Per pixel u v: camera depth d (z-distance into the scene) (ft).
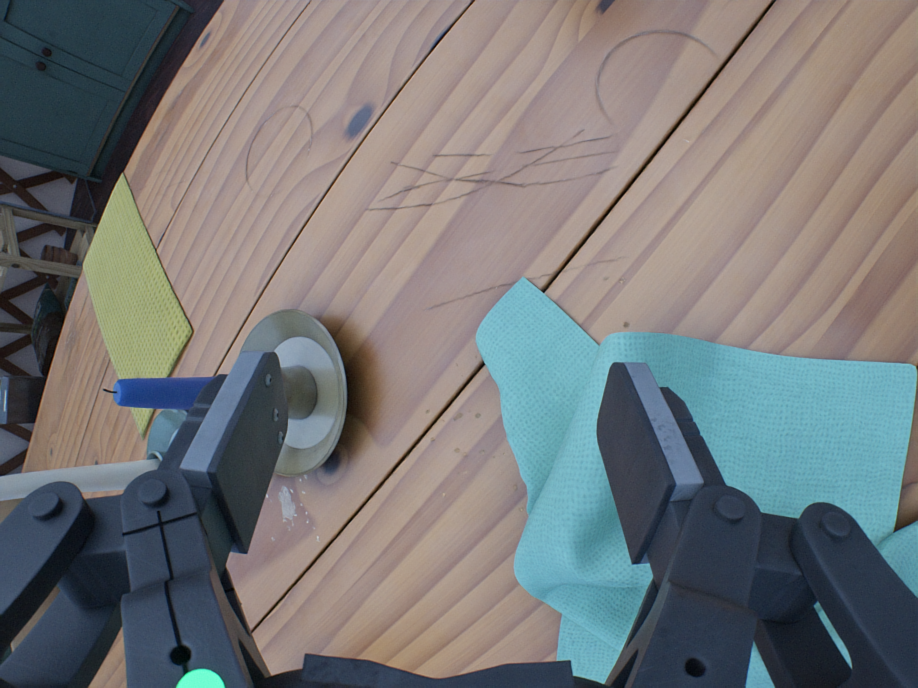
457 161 0.954
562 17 0.874
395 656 0.931
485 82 0.940
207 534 0.239
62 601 0.219
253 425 0.304
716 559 0.206
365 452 0.997
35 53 5.239
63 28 5.255
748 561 0.203
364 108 1.077
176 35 6.479
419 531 0.928
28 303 7.233
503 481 0.861
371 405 0.999
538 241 0.867
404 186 1.005
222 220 1.280
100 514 0.222
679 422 0.315
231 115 1.323
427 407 0.940
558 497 0.628
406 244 0.991
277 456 0.352
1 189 6.635
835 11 0.642
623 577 0.583
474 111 0.946
